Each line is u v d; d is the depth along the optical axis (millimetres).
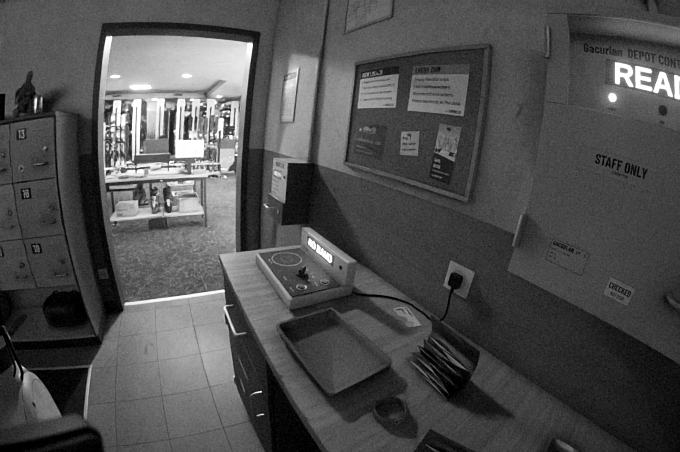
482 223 653
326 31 1174
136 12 1178
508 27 487
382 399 483
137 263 2498
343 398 495
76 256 1223
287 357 591
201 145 3315
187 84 6562
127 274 2269
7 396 131
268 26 1704
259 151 2039
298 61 1448
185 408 1172
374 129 948
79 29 995
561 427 365
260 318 713
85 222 1444
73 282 1165
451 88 658
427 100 735
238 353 1013
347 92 1089
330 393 475
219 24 1522
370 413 462
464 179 670
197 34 1536
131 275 2270
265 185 2034
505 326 599
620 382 314
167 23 1325
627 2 209
